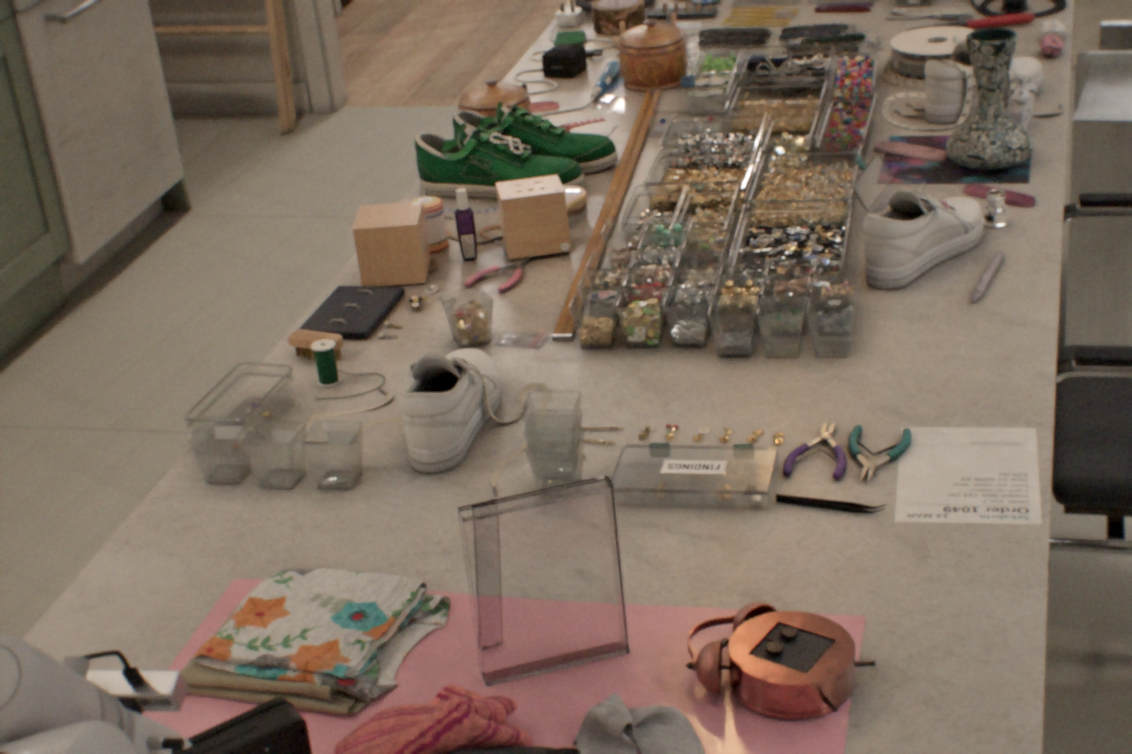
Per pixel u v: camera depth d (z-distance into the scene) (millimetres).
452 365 2175
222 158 5539
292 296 4586
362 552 2023
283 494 2151
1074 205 2923
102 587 2007
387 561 2002
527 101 3108
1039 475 2045
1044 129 2992
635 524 2025
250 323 4463
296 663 1792
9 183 4320
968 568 1895
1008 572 1883
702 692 1746
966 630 1800
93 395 4185
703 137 3048
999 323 2386
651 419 2236
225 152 5585
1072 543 2579
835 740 1668
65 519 3698
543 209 2671
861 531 1974
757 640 1736
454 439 2159
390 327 2536
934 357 2317
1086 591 3177
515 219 2671
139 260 4877
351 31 6637
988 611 1825
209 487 2182
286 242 4905
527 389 2332
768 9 3723
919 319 2417
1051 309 2409
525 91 3119
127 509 3712
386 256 2635
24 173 4379
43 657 1353
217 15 5779
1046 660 3015
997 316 2405
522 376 2369
